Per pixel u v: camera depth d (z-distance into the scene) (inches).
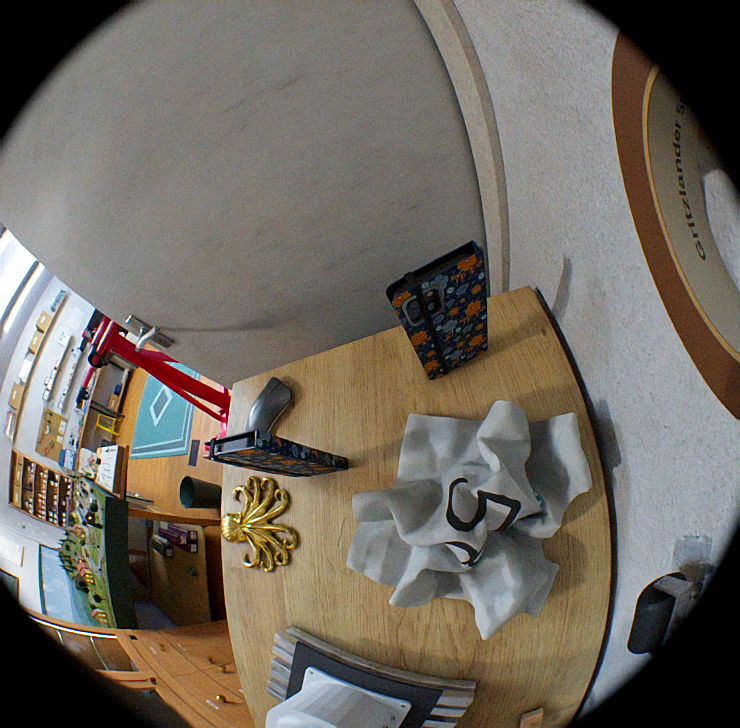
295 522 11.68
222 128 8.81
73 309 106.19
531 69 2.99
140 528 56.03
